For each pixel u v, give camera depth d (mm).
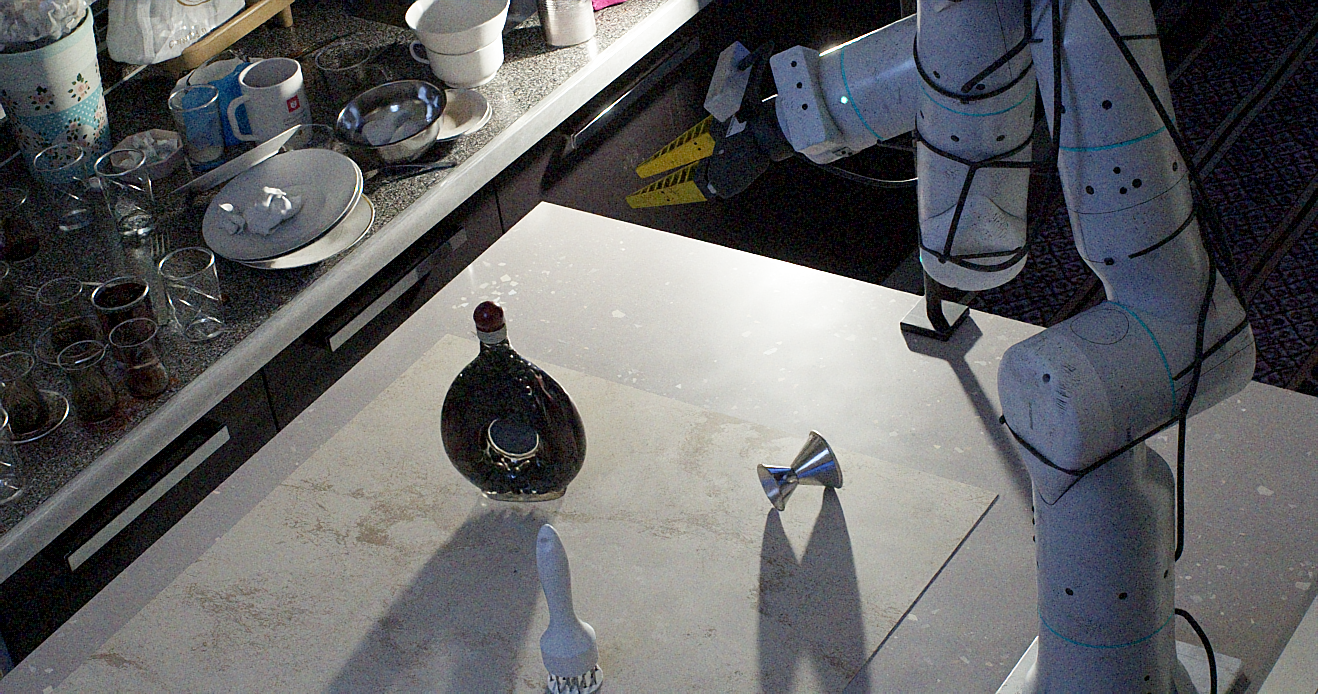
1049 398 1978
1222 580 2378
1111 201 1968
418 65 3334
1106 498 2032
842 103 2255
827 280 2895
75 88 3128
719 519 2560
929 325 2773
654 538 2548
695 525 2557
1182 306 2004
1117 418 1983
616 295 2927
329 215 2958
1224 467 2518
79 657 2509
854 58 2252
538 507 2616
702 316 2868
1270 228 4327
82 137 3171
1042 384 1981
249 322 2869
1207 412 2597
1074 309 4205
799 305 2860
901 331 2792
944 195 2181
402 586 2537
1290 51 4827
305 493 2688
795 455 2631
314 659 2461
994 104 2072
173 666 2478
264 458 2753
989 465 2574
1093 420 1973
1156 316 2011
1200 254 2007
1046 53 1946
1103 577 2086
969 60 2029
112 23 3267
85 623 2553
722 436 2675
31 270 3033
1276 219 4348
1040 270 4314
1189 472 2520
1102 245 1990
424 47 3375
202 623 2529
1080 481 2030
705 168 2337
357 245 2976
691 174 2356
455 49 3200
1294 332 4067
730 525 2549
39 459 2698
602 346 2845
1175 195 1975
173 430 2756
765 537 2526
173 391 2773
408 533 2608
